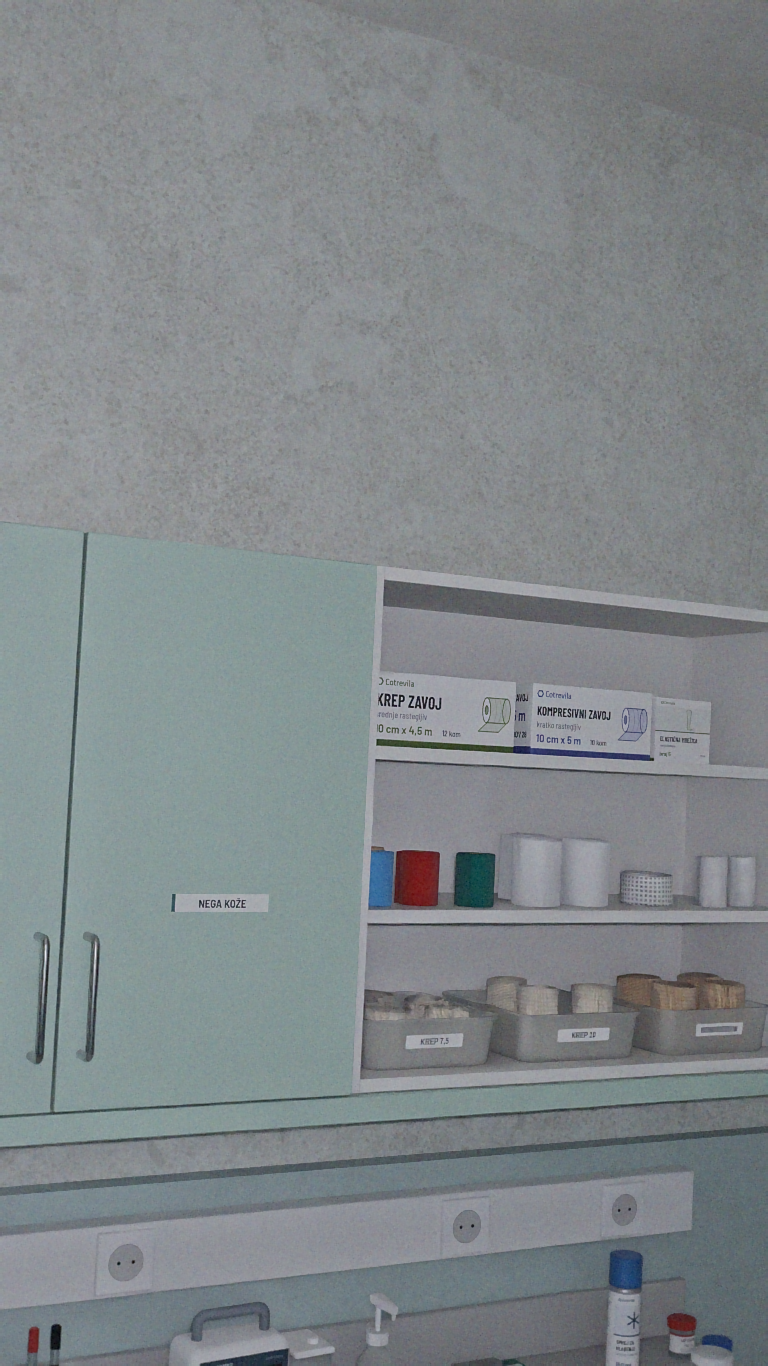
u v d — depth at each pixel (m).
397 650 2.470
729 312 2.814
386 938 2.448
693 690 2.731
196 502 2.332
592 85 2.680
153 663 1.948
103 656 1.918
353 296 2.463
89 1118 1.897
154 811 1.943
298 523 2.409
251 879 2.001
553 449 2.631
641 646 2.691
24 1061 1.860
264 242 2.394
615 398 2.693
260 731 2.012
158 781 1.947
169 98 2.329
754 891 2.506
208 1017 1.969
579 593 2.269
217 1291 2.315
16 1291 2.131
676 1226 2.649
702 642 2.718
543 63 2.606
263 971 2.005
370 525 2.466
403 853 2.236
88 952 1.900
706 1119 2.744
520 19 2.459
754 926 2.554
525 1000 2.295
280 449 2.398
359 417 2.462
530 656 2.586
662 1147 2.697
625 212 2.713
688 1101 2.726
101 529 2.263
